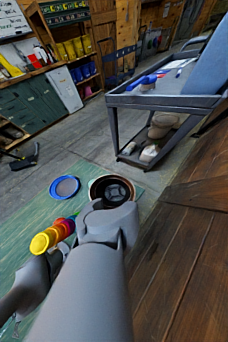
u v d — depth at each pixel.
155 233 0.509
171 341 0.193
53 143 1.652
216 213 0.303
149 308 0.273
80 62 2.049
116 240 0.097
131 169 1.028
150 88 0.395
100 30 1.925
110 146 1.310
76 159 1.293
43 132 1.968
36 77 1.389
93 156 1.262
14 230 0.392
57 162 1.335
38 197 0.463
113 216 0.116
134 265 0.467
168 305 0.240
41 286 0.206
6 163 1.574
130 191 0.283
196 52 0.510
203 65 0.222
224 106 0.896
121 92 0.434
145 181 0.918
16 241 0.366
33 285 0.197
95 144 1.400
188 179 0.624
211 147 0.673
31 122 1.690
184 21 4.690
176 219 0.444
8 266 0.324
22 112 1.516
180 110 0.288
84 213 0.130
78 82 2.082
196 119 0.289
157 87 0.394
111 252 0.077
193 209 0.400
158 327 0.226
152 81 0.359
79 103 2.145
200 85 0.255
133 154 0.924
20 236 0.373
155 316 0.247
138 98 0.321
